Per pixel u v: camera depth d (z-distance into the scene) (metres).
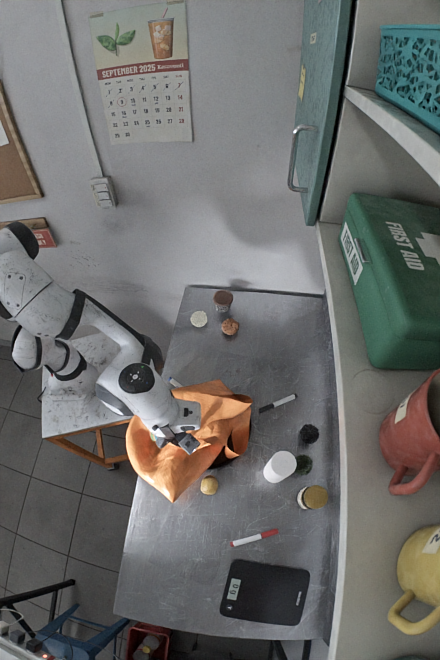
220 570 0.620
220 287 1.236
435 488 0.209
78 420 0.959
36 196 0.891
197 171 0.812
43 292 0.466
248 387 0.944
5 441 1.610
